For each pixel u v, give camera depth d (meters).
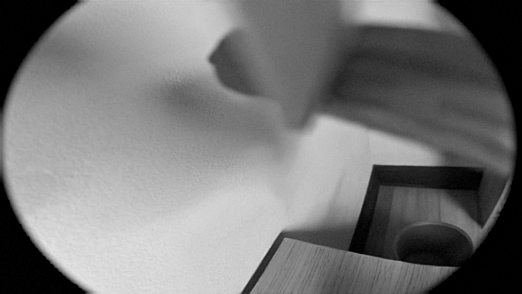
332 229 0.620
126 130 0.185
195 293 0.232
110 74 0.173
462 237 0.605
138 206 0.190
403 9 0.622
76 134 0.153
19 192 0.120
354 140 0.833
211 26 0.263
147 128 0.200
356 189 0.855
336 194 0.645
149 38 0.199
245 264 0.307
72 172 0.150
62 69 0.143
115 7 0.169
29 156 0.128
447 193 1.016
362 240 0.904
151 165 0.202
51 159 0.140
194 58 0.243
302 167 0.461
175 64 0.223
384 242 0.912
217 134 0.270
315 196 0.515
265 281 0.281
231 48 0.068
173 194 0.220
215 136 0.267
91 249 0.155
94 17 0.156
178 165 0.226
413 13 0.617
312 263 0.286
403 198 1.096
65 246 0.140
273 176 0.370
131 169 0.187
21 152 0.124
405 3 0.604
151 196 0.201
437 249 0.744
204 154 0.253
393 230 0.951
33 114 0.130
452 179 0.991
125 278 0.173
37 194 0.130
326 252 0.295
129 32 0.183
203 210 0.250
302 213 0.458
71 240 0.144
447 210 0.932
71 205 0.148
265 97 0.078
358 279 0.244
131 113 0.188
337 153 0.657
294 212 0.429
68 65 0.146
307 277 0.269
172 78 0.221
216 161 0.268
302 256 0.301
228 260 0.279
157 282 0.197
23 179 0.124
